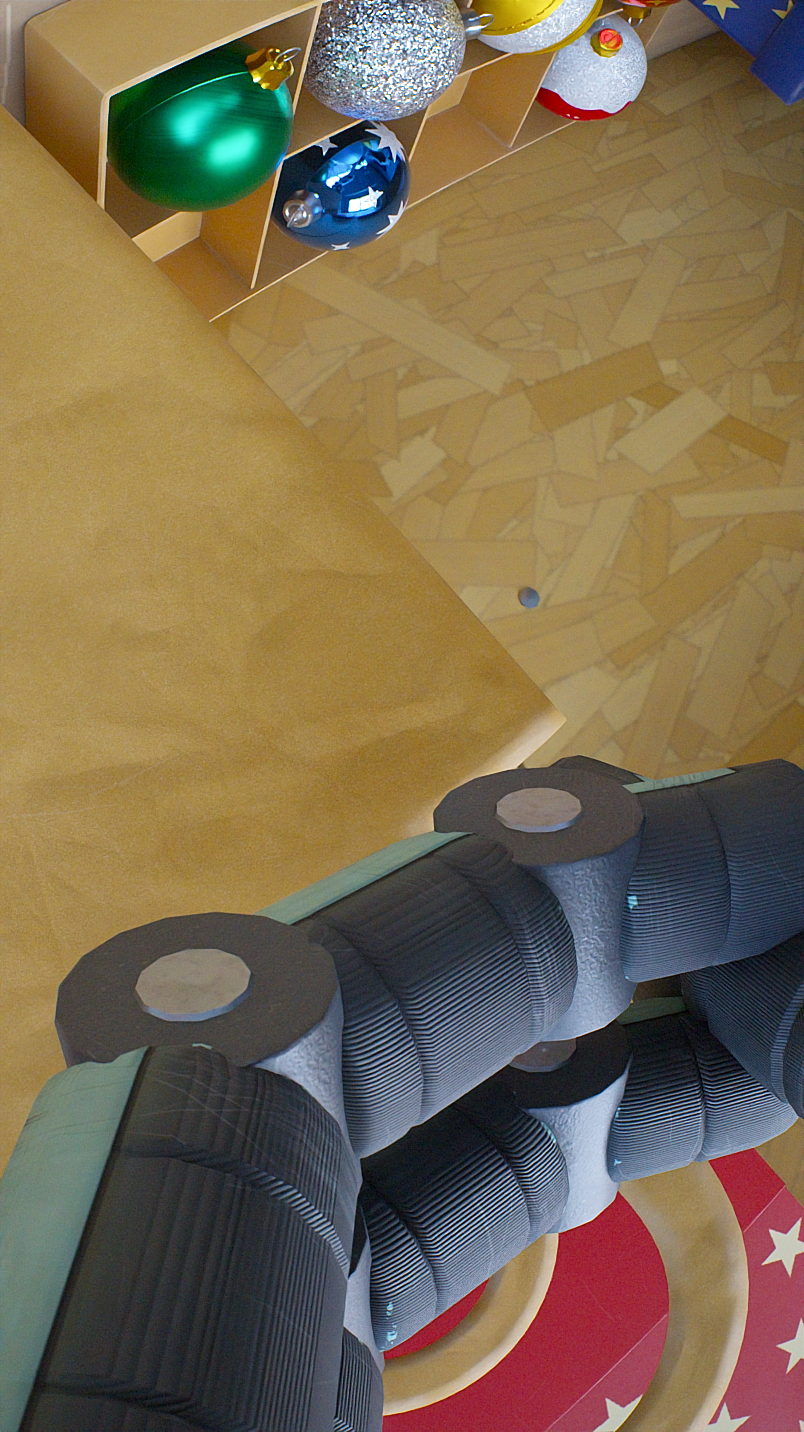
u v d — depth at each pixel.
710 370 0.475
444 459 0.433
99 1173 0.071
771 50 0.421
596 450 0.450
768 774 0.122
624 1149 0.124
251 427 0.208
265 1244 0.068
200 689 0.194
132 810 0.186
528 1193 0.116
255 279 0.379
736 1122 0.126
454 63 0.293
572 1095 0.121
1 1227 0.068
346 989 0.094
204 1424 0.055
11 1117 0.168
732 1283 0.184
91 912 0.180
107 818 0.185
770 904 0.115
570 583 0.430
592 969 0.114
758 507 0.461
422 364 0.443
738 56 0.551
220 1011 0.088
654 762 0.418
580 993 0.114
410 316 0.448
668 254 0.490
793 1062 0.113
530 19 0.309
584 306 0.470
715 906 0.114
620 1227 0.333
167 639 0.195
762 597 0.449
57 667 0.189
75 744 0.187
